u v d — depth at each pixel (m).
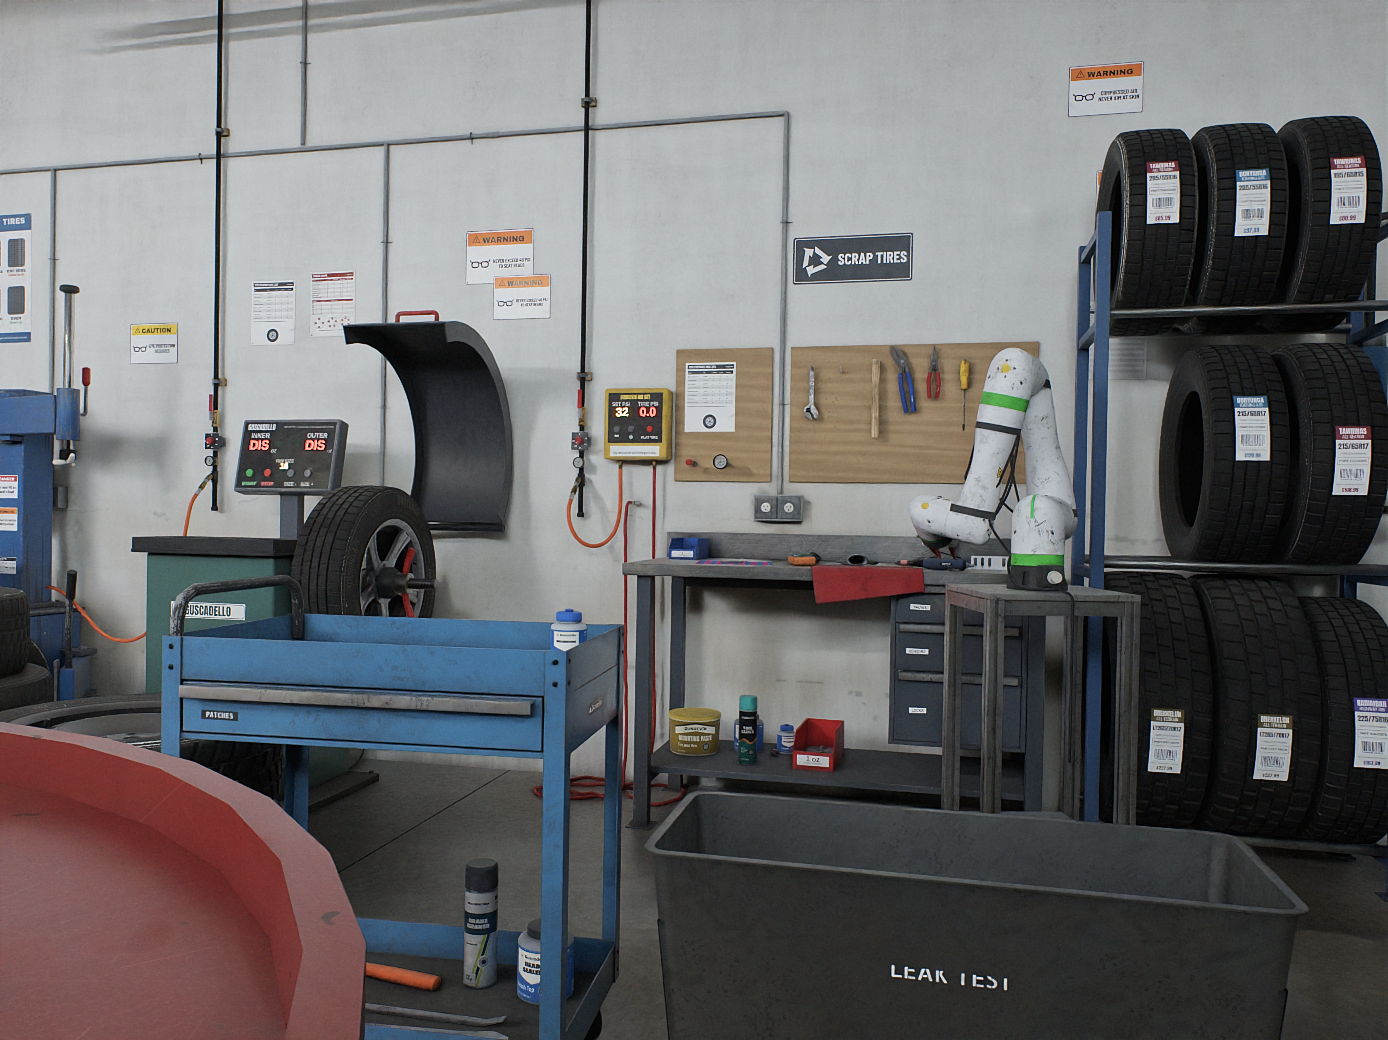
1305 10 3.526
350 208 4.383
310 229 4.429
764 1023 1.576
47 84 4.741
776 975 1.564
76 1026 0.176
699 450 4.023
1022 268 3.748
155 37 4.603
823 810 1.874
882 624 3.876
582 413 4.099
